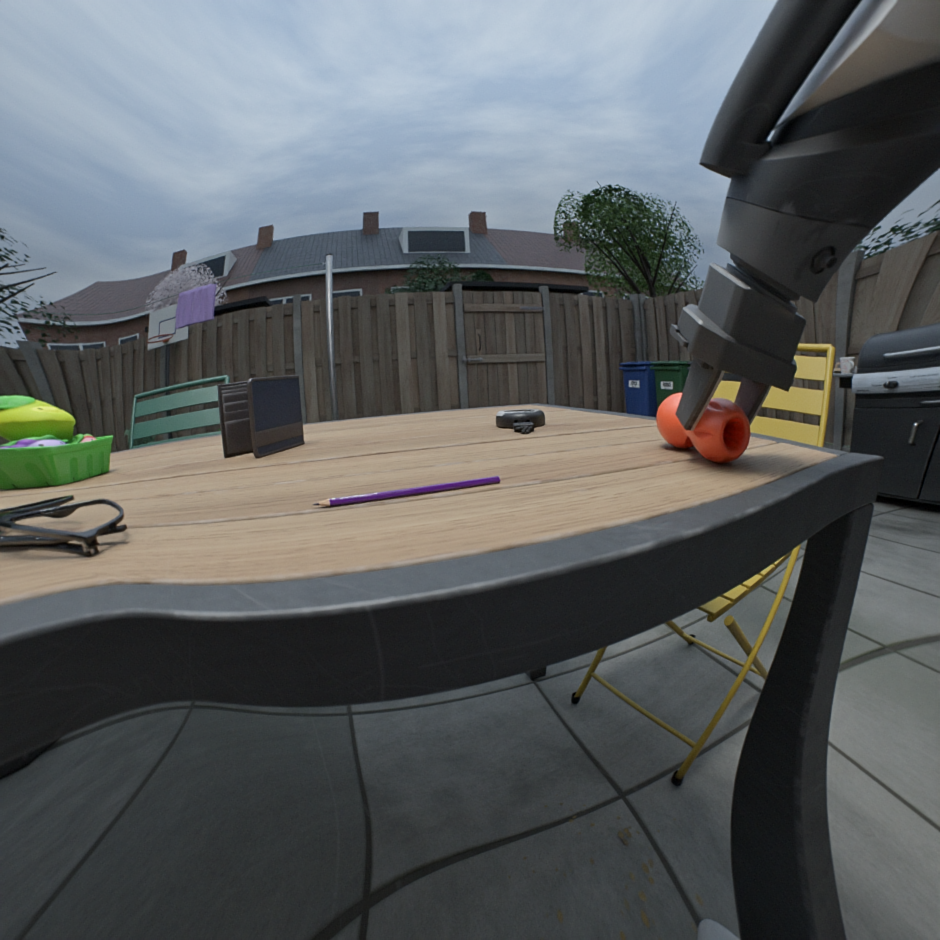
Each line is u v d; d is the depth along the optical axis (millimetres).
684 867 479
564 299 5163
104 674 105
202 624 116
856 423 1887
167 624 111
